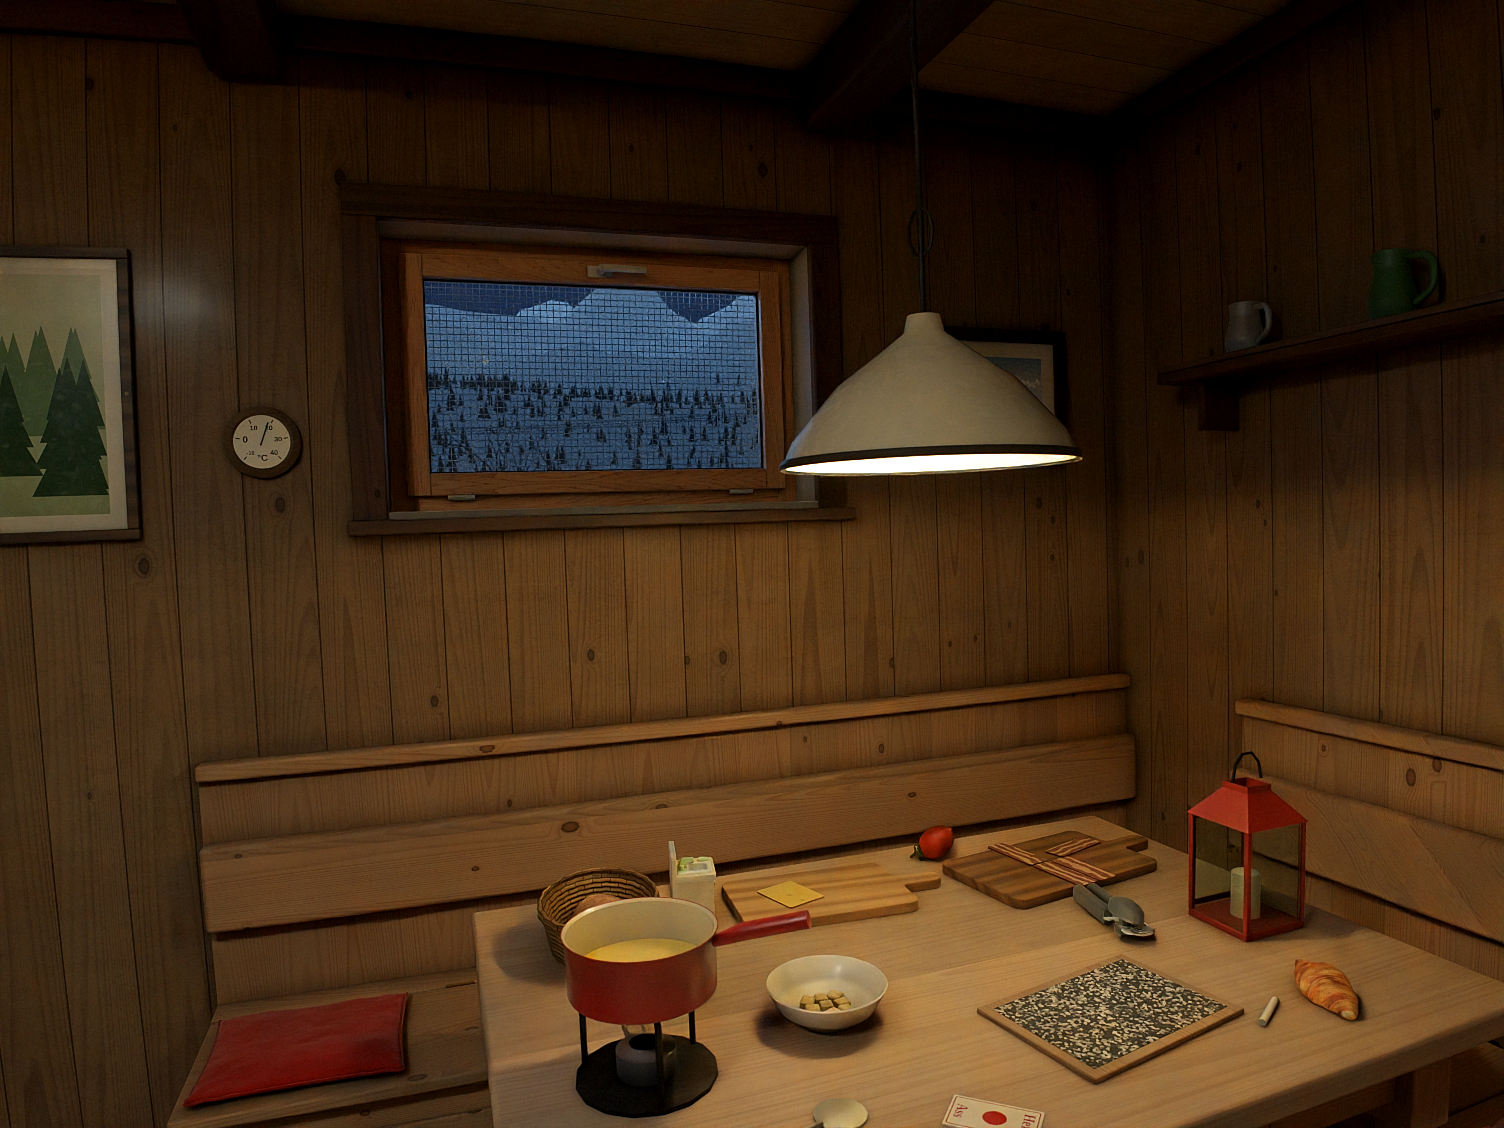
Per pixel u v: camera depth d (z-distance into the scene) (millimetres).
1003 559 2508
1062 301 2544
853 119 2208
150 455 1855
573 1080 1095
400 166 1991
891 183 2367
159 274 1848
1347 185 1890
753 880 1676
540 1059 1142
